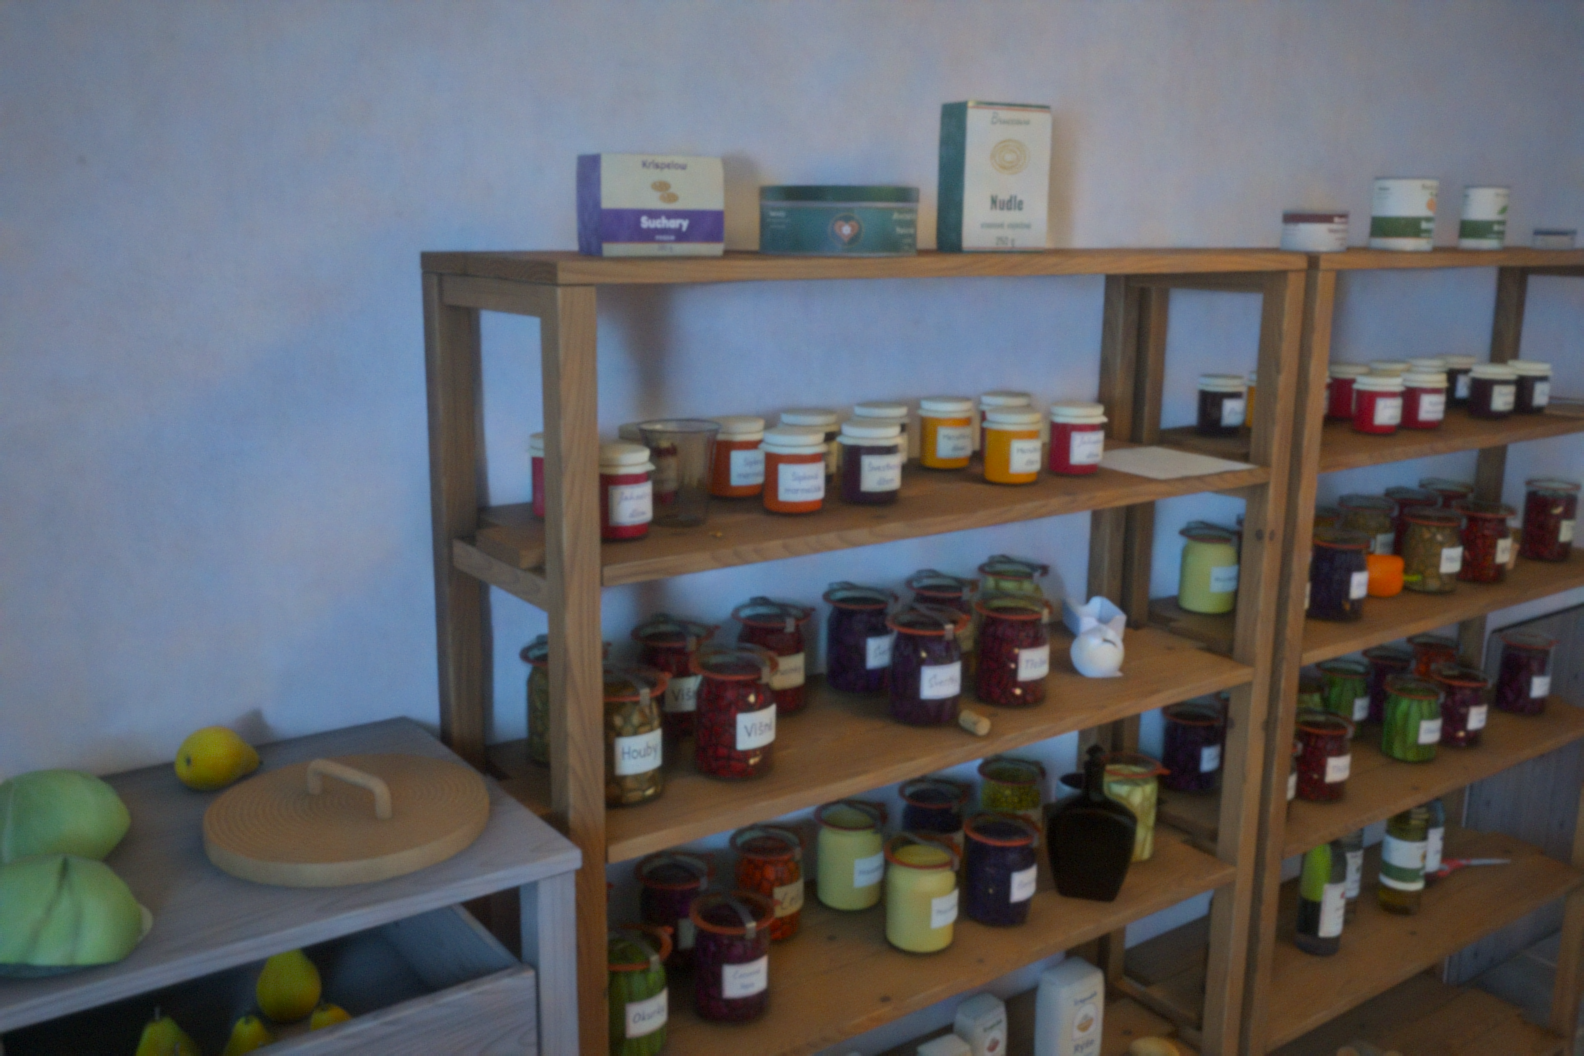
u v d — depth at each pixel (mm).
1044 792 2409
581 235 1515
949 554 2177
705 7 1763
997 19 2043
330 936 1208
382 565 1646
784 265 1486
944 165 1794
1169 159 2309
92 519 1454
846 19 1889
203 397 1497
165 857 1313
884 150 1965
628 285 1769
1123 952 2544
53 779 1292
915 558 2137
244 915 1208
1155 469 2006
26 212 1371
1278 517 2080
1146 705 1977
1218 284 2098
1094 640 2044
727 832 2018
